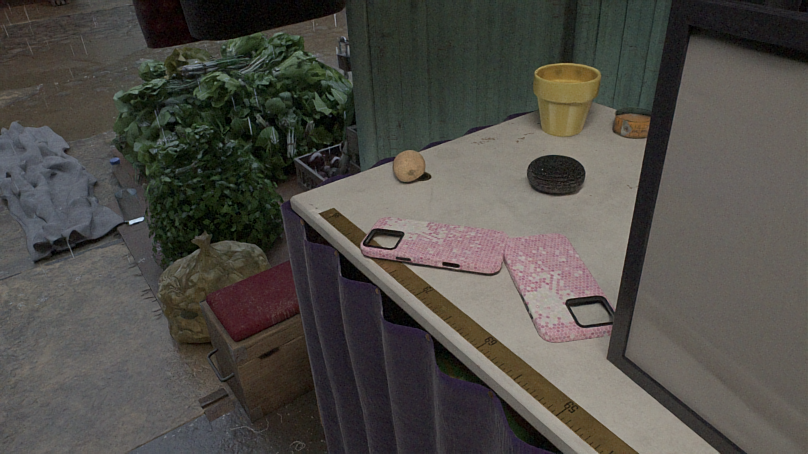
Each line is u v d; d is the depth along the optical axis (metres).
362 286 0.678
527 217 0.762
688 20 0.375
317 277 0.781
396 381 0.665
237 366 1.391
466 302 0.625
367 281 1.010
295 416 1.501
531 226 0.744
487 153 0.926
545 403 0.506
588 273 0.640
